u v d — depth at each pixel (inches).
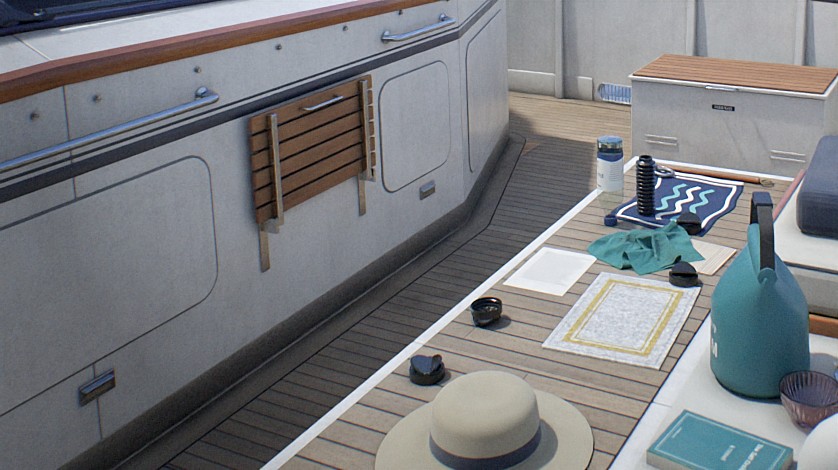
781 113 167.83
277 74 111.57
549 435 60.16
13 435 83.73
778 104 167.80
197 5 107.93
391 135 132.94
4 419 82.87
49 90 84.91
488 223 153.89
